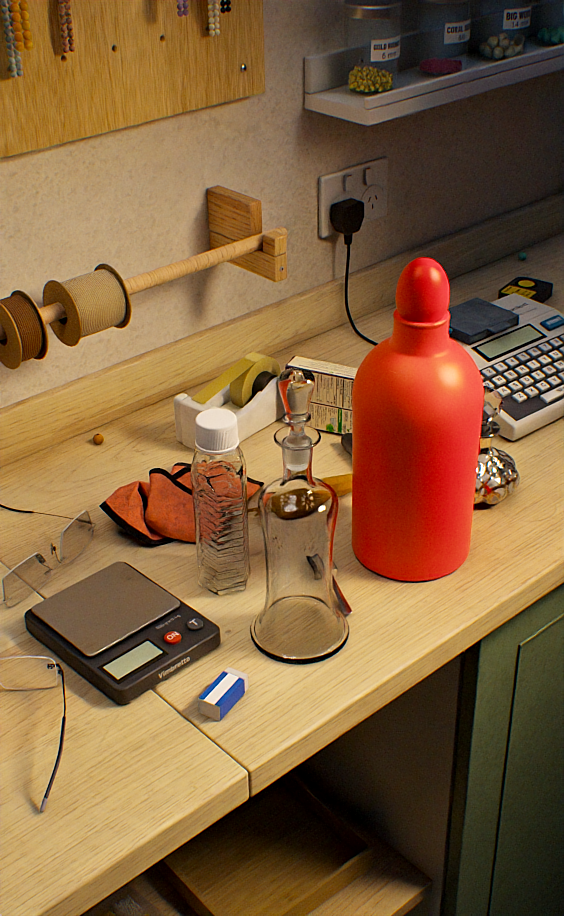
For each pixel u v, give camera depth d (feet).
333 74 4.414
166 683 3.129
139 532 3.637
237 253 4.082
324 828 4.403
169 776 2.850
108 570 3.433
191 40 3.876
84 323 3.673
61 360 4.133
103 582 3.384
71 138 3.715
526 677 3.834
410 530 3.370
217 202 4.244
